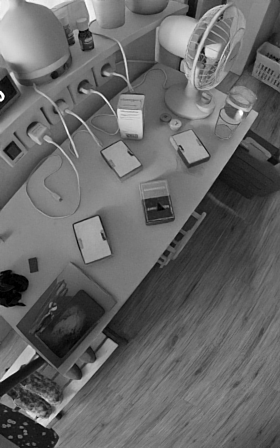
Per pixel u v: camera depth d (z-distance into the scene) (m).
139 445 0.850
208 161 0.545
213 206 1.288
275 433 0.830
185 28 0.378
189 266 1.181
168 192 0.494
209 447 0.832
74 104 0.535
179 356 1.027
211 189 1.323
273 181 0.838
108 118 0.594
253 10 1.110
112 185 0.526
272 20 1.395
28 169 0.544
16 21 0.219
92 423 0.896
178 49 0.423
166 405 0.935
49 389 0.795
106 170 0.539
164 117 0.571
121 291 0.450
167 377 0.990
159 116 0.594
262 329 1.054
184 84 0.608
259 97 1.596
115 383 0.980
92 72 0.469
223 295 1.126
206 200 1.301
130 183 0.527
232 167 1.018
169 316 1.098
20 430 0.504
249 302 1.107
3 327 0.957
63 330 0.394
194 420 0.898
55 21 0.253
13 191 0.541
